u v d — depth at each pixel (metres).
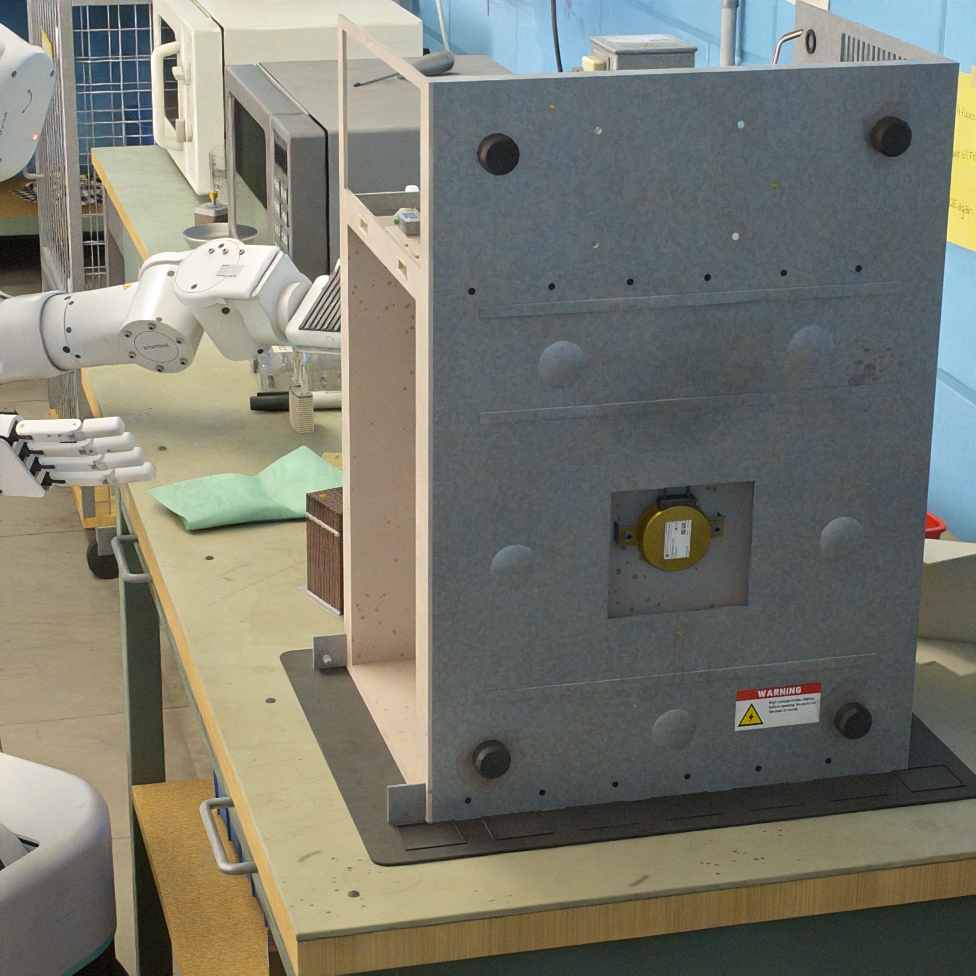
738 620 1.661
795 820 1.667
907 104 1.569
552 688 1.641
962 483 2.172
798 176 1.566
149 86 6.481
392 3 3.710
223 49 3.625
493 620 1.614
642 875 1.592
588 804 1.679
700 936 1.629
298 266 2.780
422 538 1.599
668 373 1.588
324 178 2.755
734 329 1.590
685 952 1.630
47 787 2.637
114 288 2.440
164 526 2.194
